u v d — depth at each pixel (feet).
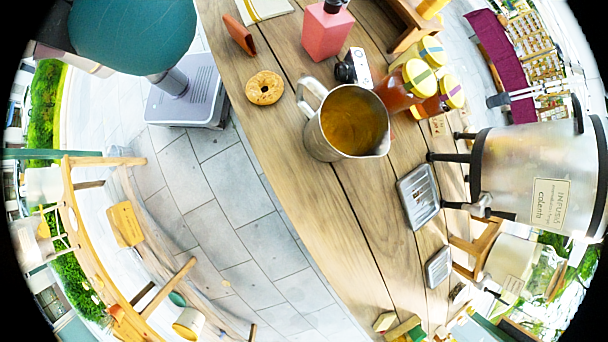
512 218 0.428
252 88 1.039
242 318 3.788
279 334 3.953
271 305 3.891
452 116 1.359
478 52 4.865
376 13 1.228
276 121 1.152
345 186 1.226
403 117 1.274
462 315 1.568
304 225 1.198
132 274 3.215
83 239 0.849
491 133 0.737
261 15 1.075
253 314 3.829
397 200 1.287
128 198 2.486
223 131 3.637
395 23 1.256
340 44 1.032
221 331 2.739
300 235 1.196
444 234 1.392
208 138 3.595
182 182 3.532
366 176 1.244
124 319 0.902
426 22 0.775
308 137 0.954
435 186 1.253
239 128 3.682
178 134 3.480
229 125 3.650
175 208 3.514
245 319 3.800
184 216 3.551
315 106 1.182
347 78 1.060
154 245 2.599
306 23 0.873
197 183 3.587
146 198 3.373
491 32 3.093
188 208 3.566
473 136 1.101
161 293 1.900
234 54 1.092
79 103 2.491
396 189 1.282
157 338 1.029
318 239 1.214
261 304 3.855
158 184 3.429
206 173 3.613
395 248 1.306
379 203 1.266
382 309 1.336
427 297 1.430
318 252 1.218
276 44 1.129
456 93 0.792
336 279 1.246
